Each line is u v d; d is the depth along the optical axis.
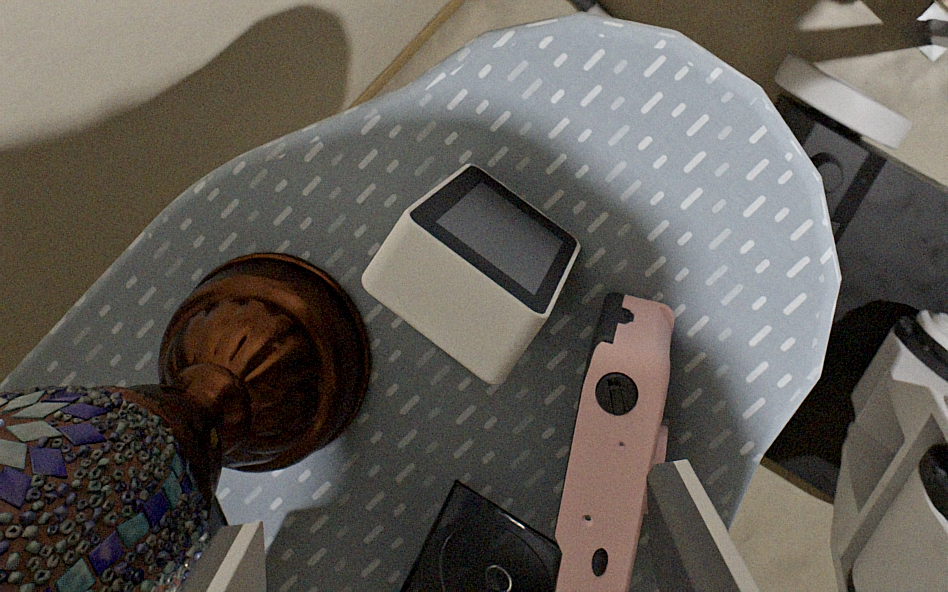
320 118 1.148
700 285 0.362
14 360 0.914
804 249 0.355
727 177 0.359
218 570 0.126
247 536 0.136
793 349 0.357
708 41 1.210
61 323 0.411
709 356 0.362
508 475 0.377
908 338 0.887
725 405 0.362
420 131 0.378
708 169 0.360
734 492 0.363
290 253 0.389
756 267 0.358
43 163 0.594
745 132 0.357
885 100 1.177
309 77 0.949
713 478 0.364
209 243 0.395
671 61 0.361
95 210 0.748
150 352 0.402
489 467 0.378
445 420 0.381
